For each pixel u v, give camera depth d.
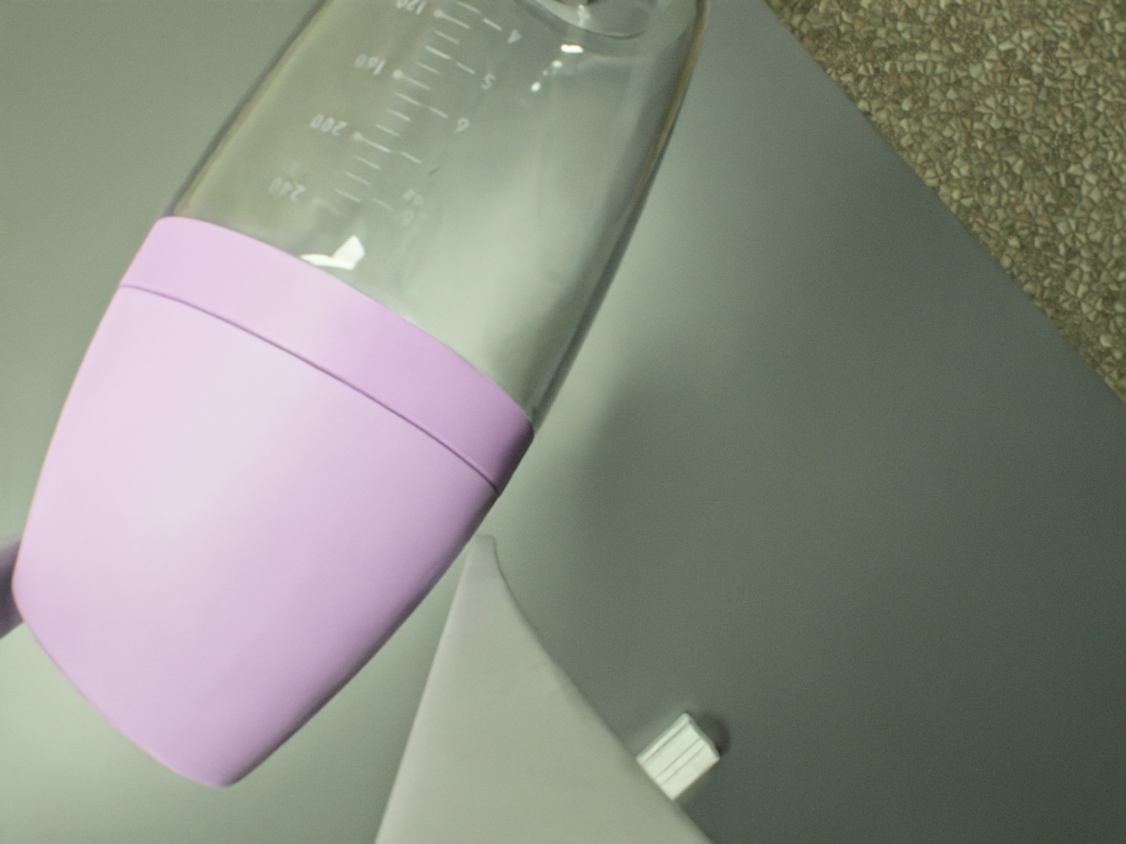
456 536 0.152
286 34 0.459
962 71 1.207
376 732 0.450
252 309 0.131
